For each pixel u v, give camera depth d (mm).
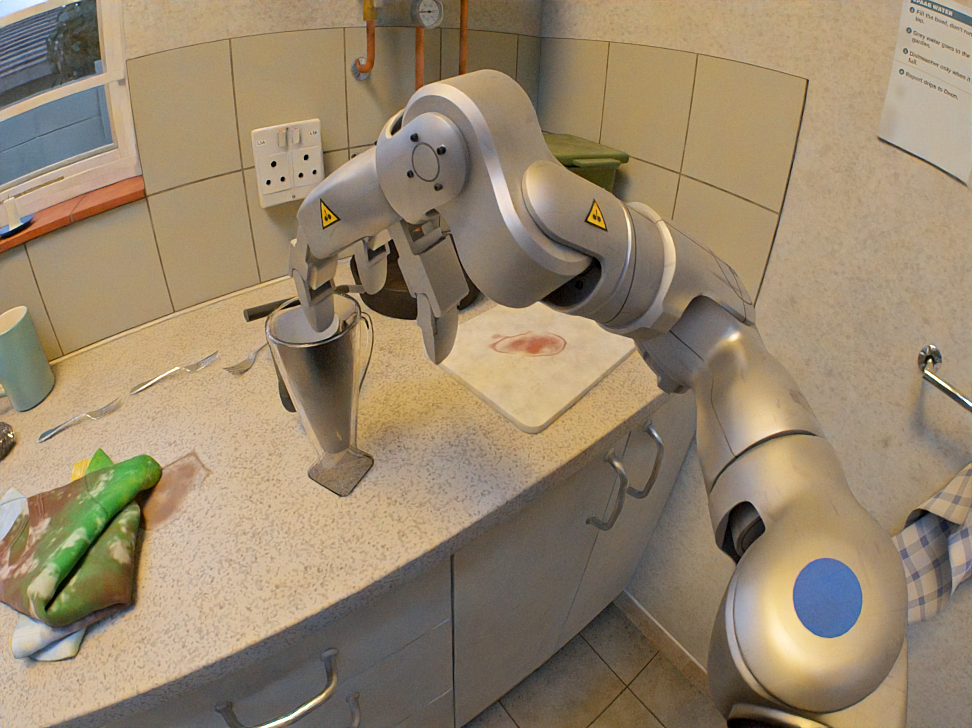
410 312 667
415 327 664
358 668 444
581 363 588
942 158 347
